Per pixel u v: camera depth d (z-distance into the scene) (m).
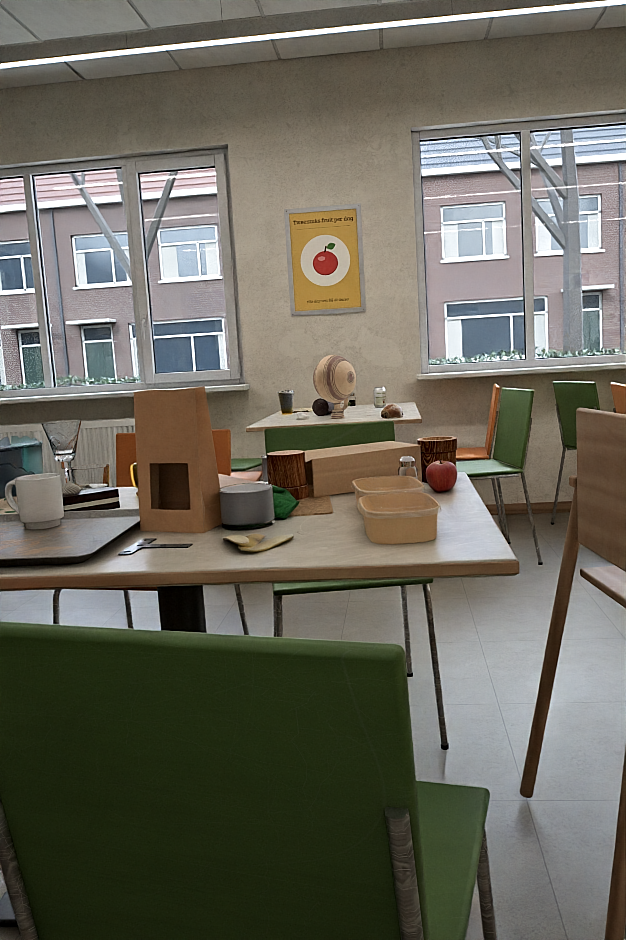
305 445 2.331
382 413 3.541
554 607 1.651
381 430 2.348
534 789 1.805
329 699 0.546
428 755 1.989
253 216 4.704
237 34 3.488
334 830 0.583
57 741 0.639
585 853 1.565
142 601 3.467
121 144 4.716
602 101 4.421
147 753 0.614
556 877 1.499
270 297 4.766
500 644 2.709
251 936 0.647
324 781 0.571
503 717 2.170
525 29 4.313
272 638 0.556
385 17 3.418
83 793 0.650
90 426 4.893
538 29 4.323
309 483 1.745
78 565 1.166
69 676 0.612
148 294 4.923
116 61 4.421
